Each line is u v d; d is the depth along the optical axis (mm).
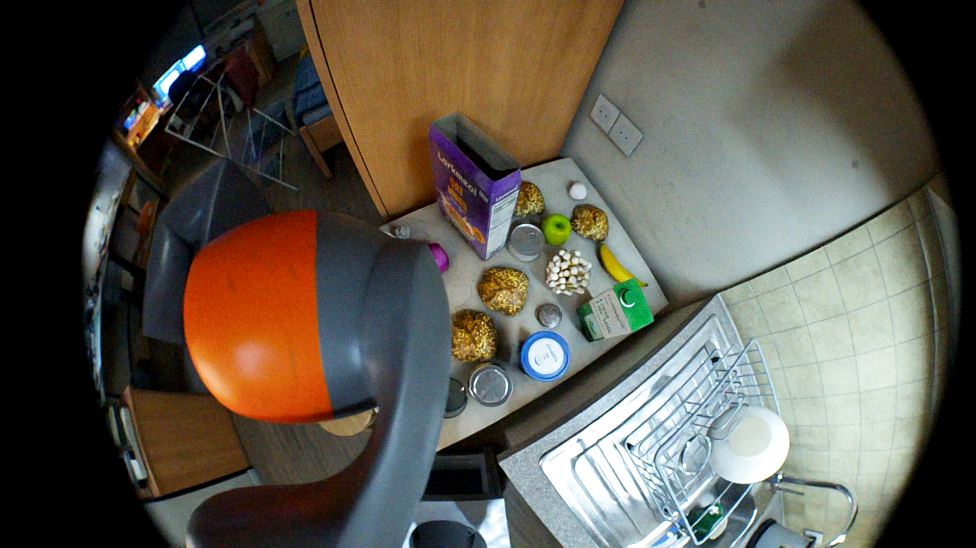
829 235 240
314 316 89
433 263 144
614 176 702
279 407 80
